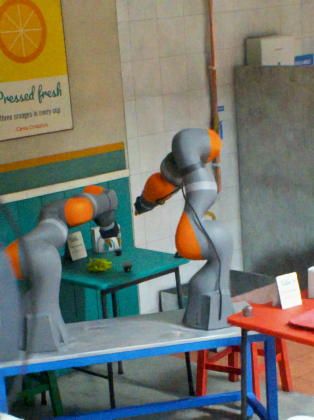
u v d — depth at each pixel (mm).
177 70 5838
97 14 5398
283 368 5186
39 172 5328
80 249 5180
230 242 4390
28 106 5196
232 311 4412
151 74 5714
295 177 6016
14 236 5282
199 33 5900
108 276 4807
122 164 5694
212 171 6175
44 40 5191
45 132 5294
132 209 5802
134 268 4914
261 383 5362
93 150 5540
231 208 6347
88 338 4414
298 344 5901
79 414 4764
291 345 5893
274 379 4449
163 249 6021
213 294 4383
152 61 5702
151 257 5097
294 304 4168
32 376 5144
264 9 6219
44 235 4376
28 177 5287
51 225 4410
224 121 6166
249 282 6317
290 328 3900
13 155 5203
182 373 5580
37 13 5135
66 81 5326
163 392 5334
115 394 5353
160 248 6003
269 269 6357
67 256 5191
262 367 5022
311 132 5847
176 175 4587
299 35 6471
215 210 6255
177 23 5775
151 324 4541
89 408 5195
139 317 4652
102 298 4749
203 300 4419
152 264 4964
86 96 5445
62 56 5281
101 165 5595
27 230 5330
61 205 4572
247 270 6496
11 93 5115
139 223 5856
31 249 4218
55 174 5399
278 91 5942
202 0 5870
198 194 4381
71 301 5614
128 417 5050
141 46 5630
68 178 5461
